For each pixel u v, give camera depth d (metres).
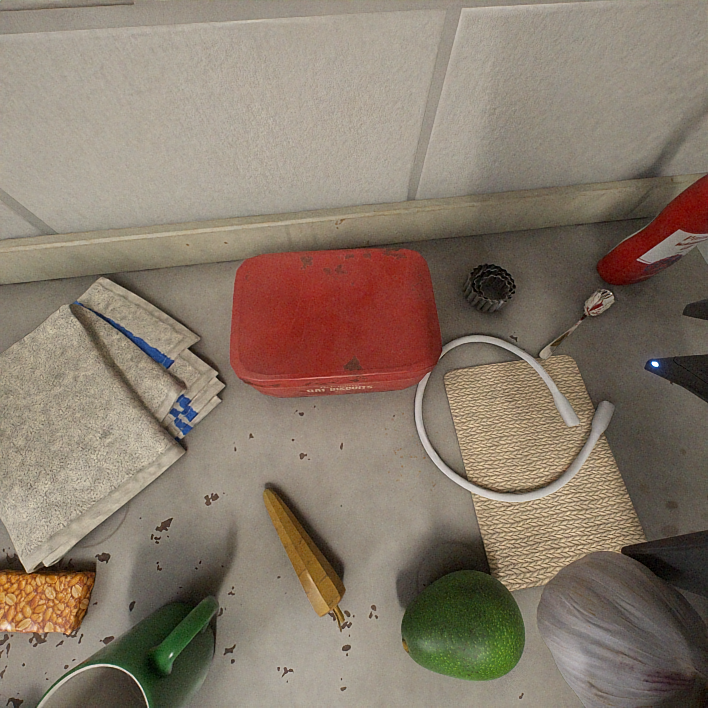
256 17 0.222
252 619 0.282
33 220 0.351
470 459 0.330
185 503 0.313
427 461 0.331
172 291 0.395
